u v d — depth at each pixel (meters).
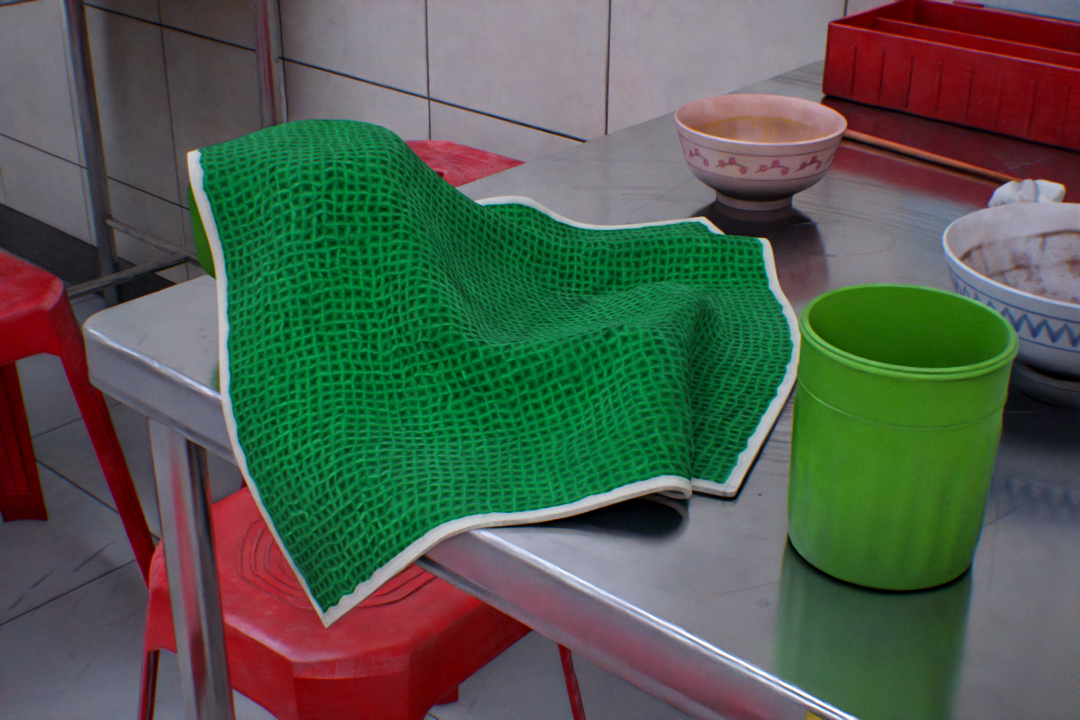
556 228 0.900
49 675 1.696
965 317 0.588
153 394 0.764
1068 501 0.637
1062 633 0.550
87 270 2.696
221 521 1.173
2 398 1.868
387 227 0.719
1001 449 0.678
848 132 1.108
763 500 0.637
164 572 1.109
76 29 2.344
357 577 0.653
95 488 2.076
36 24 2.531
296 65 2.068
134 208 2.506
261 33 1.998
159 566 1.118
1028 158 1.071
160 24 2.272
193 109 2.283
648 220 0.950
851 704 0.512
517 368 0.680
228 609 1.063
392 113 1.959
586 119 1.722
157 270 2.300
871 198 0.991
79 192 2.620
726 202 0.974
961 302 0.588
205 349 0.771
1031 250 0.801
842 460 0.555
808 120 0.999
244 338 0.718
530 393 0.679
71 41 2.355
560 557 0.595
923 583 0.572
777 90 1.236
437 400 0.690
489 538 0.610
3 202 2.842
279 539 0.695
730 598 0.570
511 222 0.811
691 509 0.630
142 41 2.319
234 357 0.718
